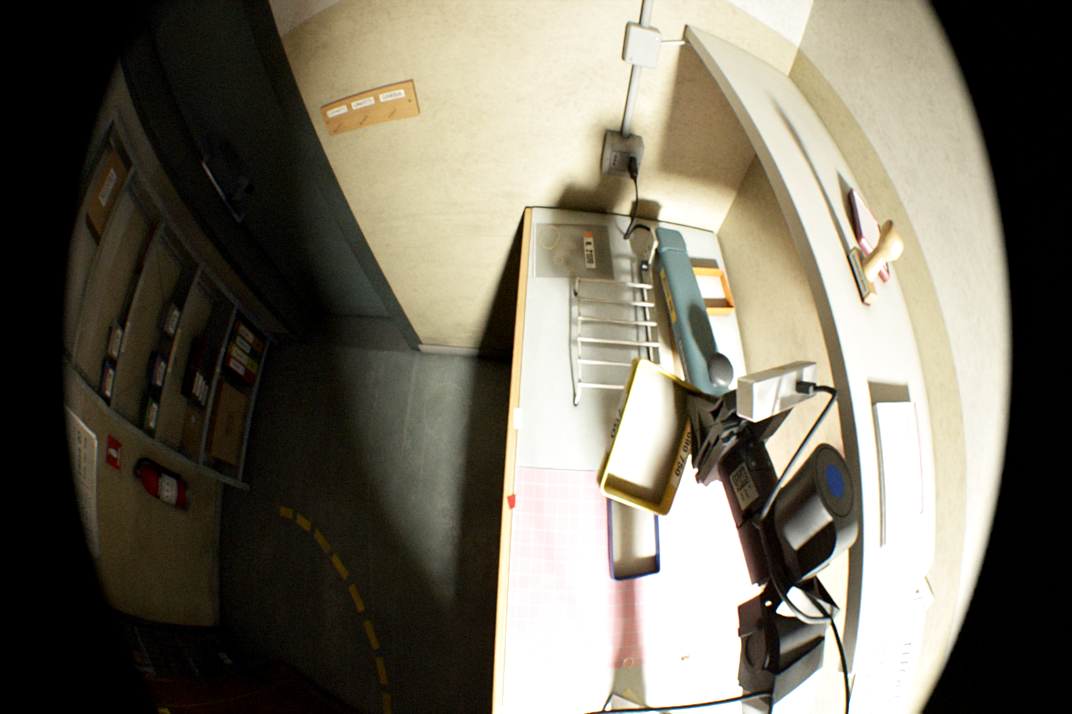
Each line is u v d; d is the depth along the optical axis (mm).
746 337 699
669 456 362
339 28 423
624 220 840
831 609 121
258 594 1086
